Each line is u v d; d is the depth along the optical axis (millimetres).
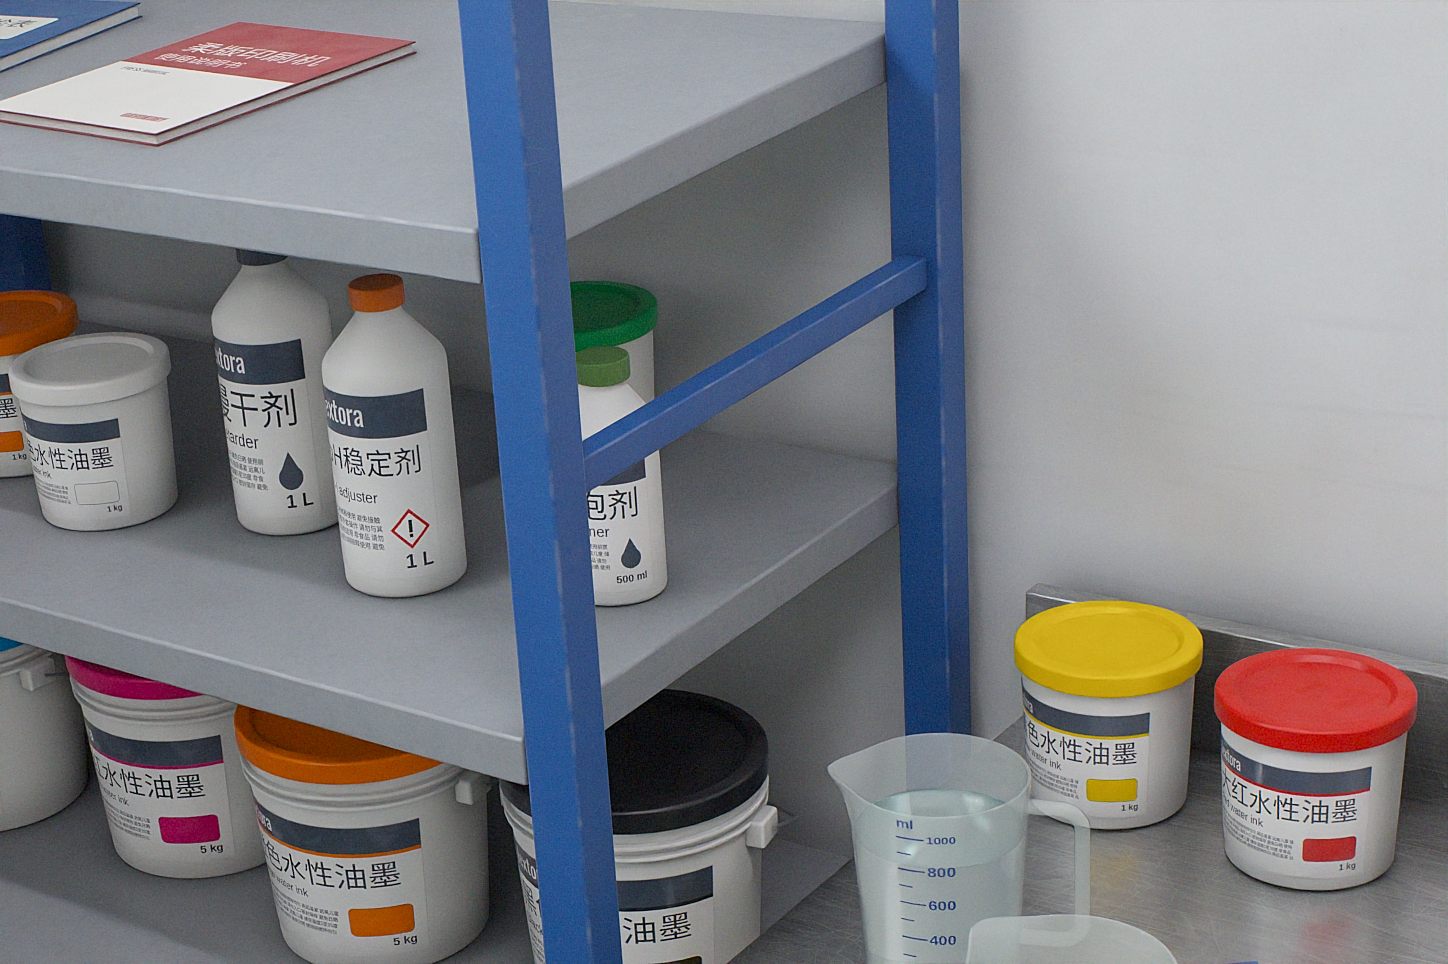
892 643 2251
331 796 2166
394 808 2172
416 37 2122
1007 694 2198
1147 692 1913
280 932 2320
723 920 2097
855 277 2140
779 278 2186
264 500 2139
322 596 2042
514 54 1595
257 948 2301
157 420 2187
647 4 2167
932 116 1969
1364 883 1868
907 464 2096
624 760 2112
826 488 2118
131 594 2083
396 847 2188
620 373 1915
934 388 2055
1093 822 1968
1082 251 2007
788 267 2176
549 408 1684
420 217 1699
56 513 2208
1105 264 2000
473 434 2301
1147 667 1916
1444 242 1835
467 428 2315
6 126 2015
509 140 1620
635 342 2148
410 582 2014
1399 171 1836
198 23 2249
